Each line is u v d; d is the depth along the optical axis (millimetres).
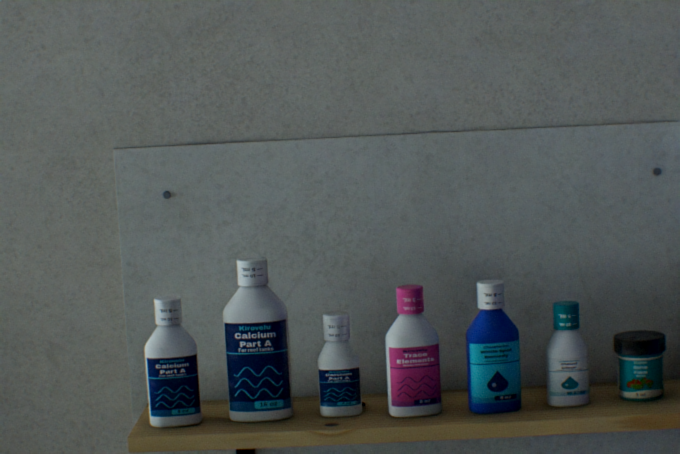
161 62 2219
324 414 2140
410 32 2204
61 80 2226
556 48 2201
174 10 2210
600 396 2169
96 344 2271
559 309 2114
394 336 2107
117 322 2266
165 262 2237
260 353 2120
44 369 2278
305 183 2218
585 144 2201
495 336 2100
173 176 2222
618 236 2215
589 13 2194
